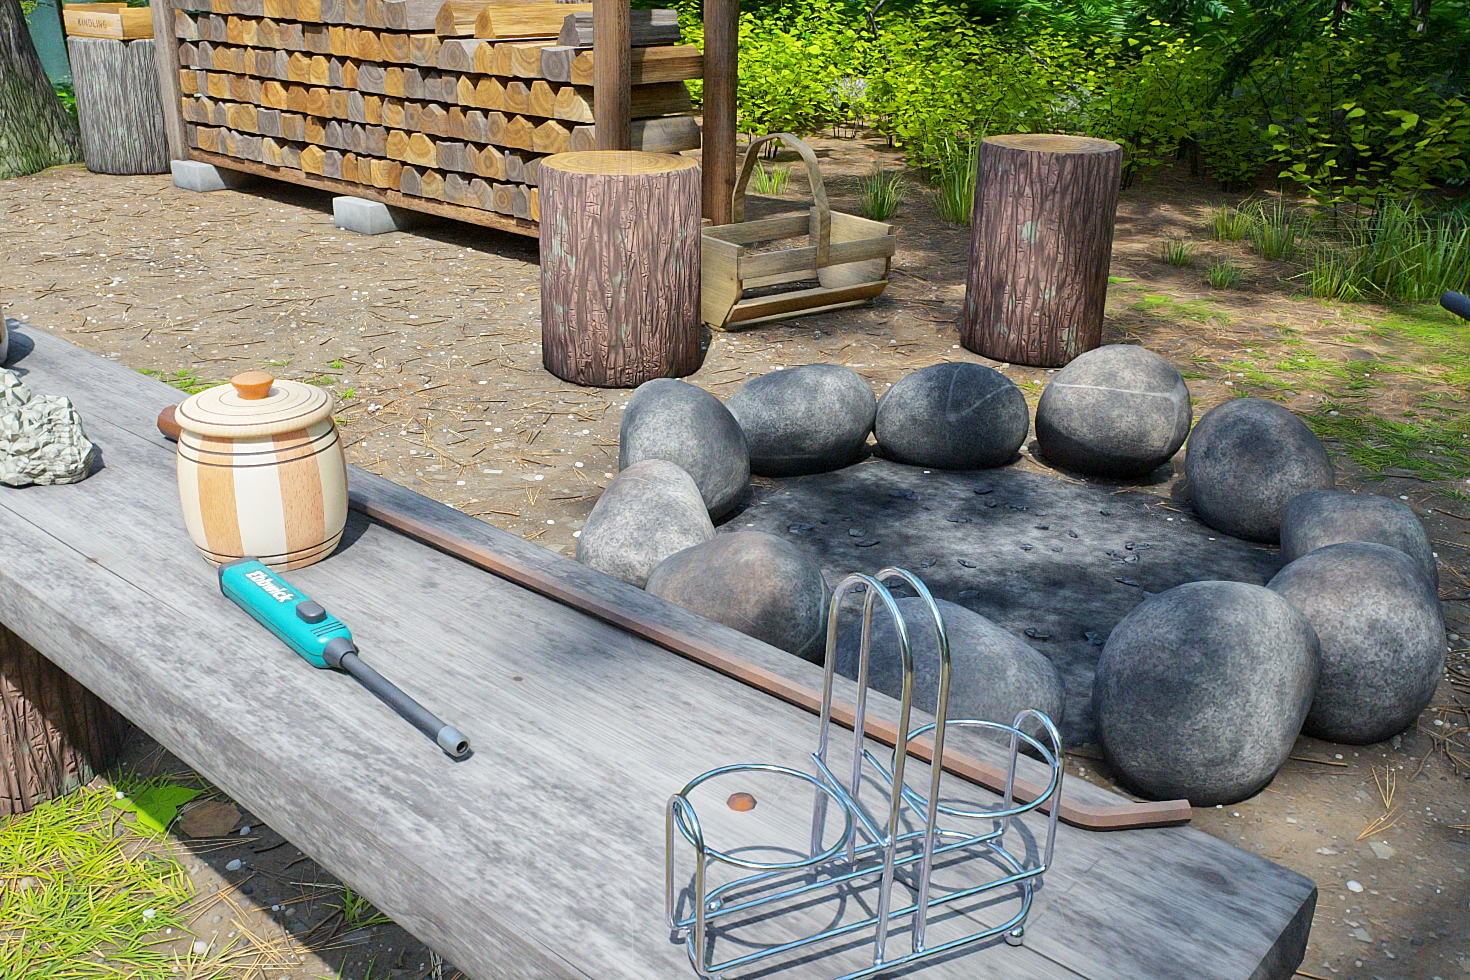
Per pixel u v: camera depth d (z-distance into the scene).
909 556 2.001
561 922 0.591
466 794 0.678
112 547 0.939
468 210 3.815
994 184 2.871
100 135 4.918
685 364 2.805
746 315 3.131
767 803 0.676
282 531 0.888
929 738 0.734
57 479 1.038
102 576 0.897
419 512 1.007
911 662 0.507
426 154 3.850
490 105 3.633
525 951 0.582
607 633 0.838
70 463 1.039
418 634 0.832
